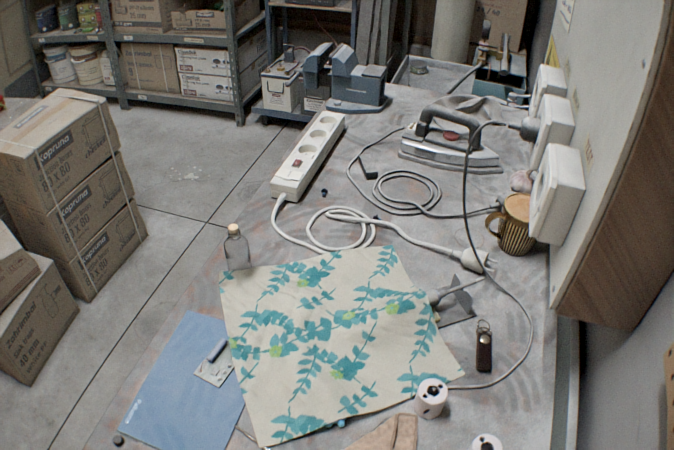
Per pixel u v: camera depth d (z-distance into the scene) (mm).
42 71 3246
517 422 588
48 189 1443
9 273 1374
